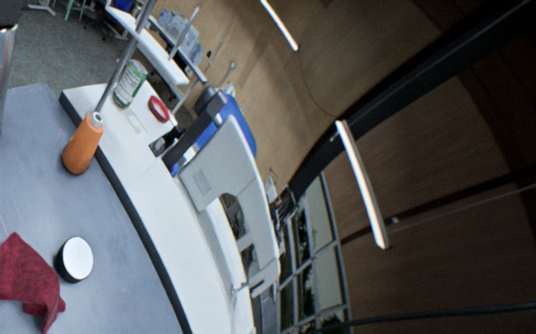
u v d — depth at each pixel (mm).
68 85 1872
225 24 1581
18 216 340
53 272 266
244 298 421
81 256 311
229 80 1953
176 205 453
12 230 327
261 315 1608
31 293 256
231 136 329
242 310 393
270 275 225
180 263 378
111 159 438
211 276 396
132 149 481
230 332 339
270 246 235
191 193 482
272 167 1437
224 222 530
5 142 397
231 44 1642
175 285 349
